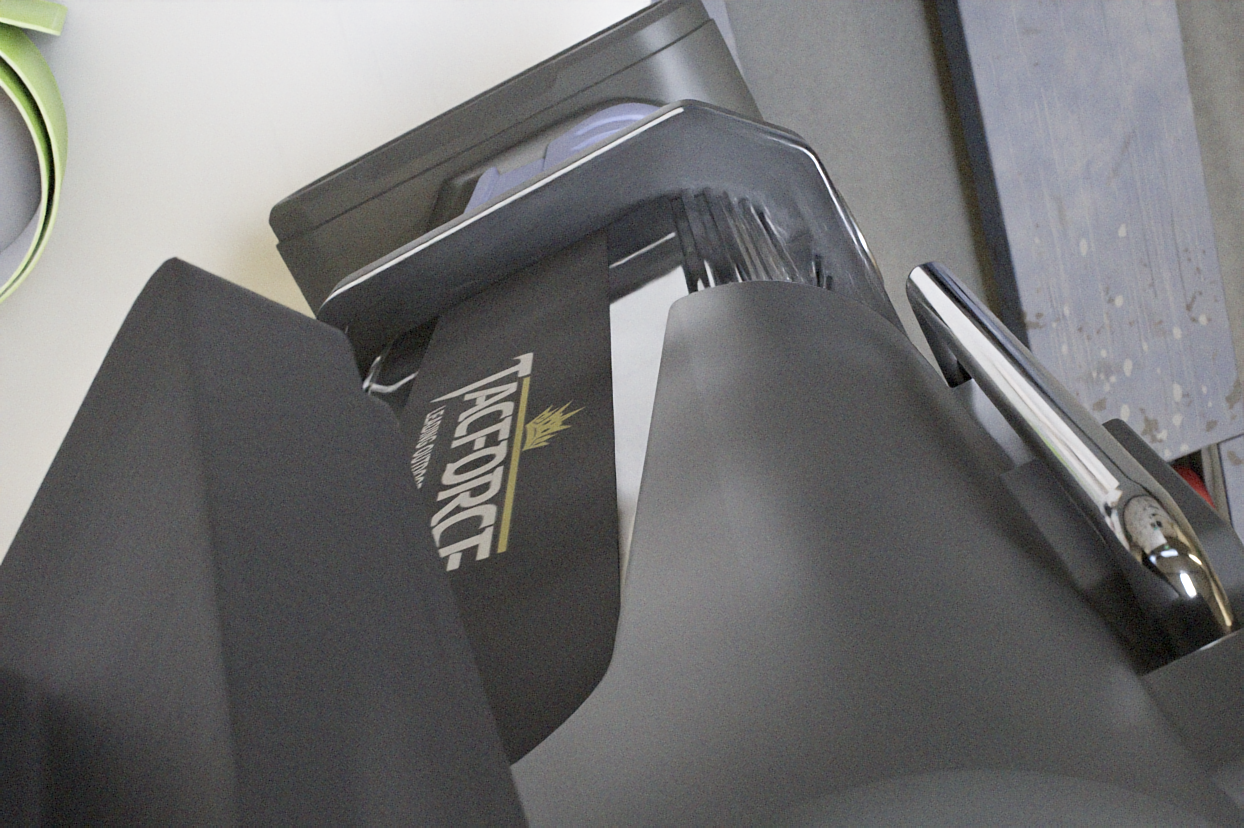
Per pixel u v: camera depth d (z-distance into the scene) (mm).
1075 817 55
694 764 62
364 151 446
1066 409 85
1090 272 1391
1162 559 72
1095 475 77
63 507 54
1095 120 1357
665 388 109
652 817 60
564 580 102
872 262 215
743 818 57
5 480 451
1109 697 64
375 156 360
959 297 110
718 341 114
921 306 115
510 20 444
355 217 360
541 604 100
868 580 72
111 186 436
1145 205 1385
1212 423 1451
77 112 430
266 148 441
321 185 363
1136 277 1401
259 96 437
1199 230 1400
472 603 107
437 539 123
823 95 1388
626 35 340
